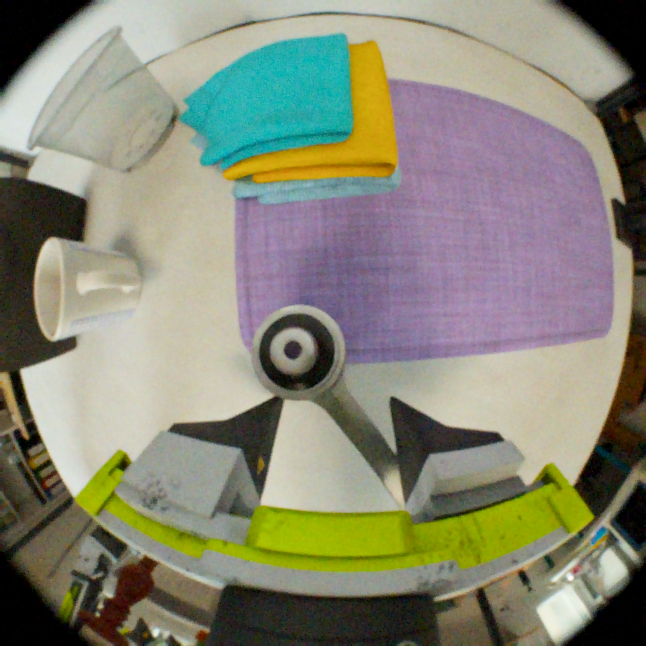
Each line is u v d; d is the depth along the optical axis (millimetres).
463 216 139
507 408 160
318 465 178
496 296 145
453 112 124
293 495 186
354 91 108
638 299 551
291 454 178
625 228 104
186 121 135
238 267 156
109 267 127
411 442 81
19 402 607
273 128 107
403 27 105
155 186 154
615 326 135
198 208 155
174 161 150
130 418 192
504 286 144
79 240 168
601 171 106
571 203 123
